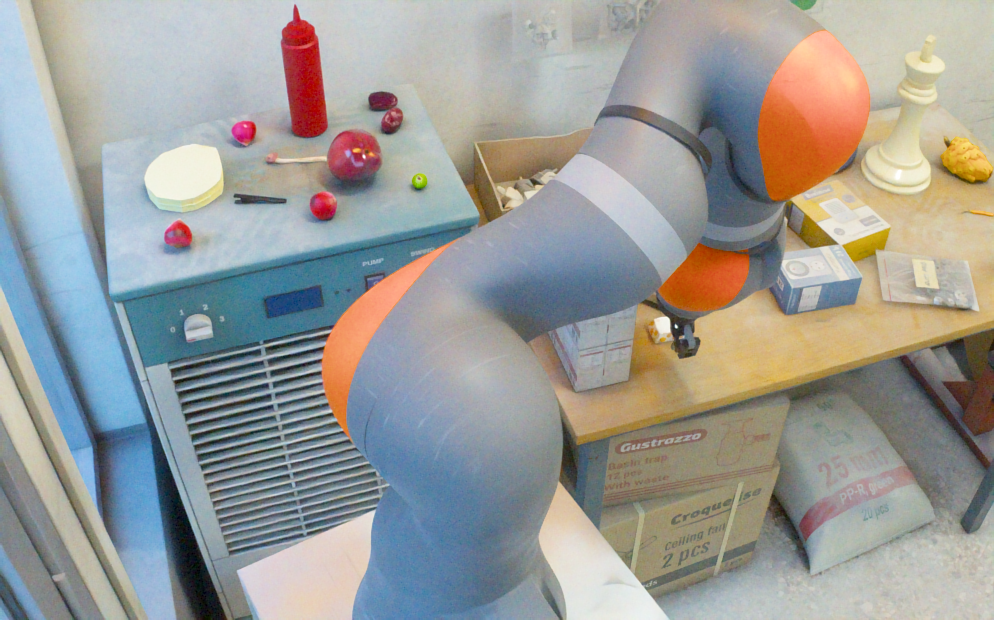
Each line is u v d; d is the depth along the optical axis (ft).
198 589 6.826
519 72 6.028
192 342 4.671
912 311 5.567
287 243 4.560
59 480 3.376
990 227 6.117
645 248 2.909
